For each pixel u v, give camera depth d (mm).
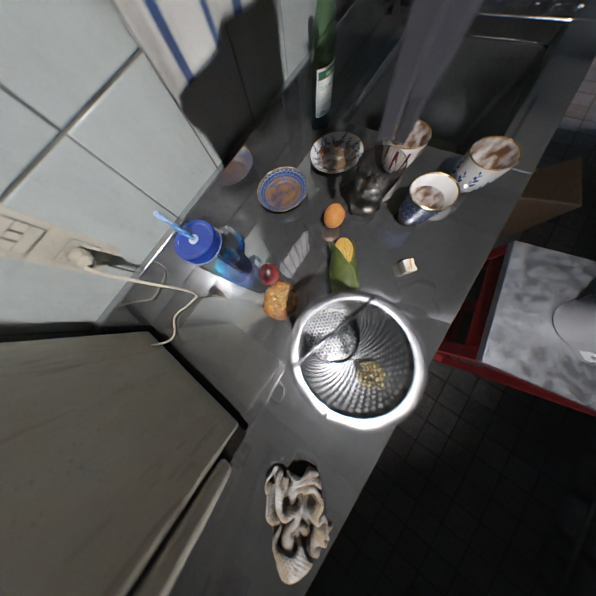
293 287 312
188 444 190
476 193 294
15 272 175
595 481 701
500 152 258
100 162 184
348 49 396
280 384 278
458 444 853
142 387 216
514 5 375
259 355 294
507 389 869
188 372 289
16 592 84
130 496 132
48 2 123
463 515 792
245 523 243
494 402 866
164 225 277
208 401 259
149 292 299
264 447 261
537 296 362
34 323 209
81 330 257
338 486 234
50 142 153
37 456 123
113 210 214
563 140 1108
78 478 125
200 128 245
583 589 610
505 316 364
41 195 164
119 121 179
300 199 334
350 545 836
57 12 127
